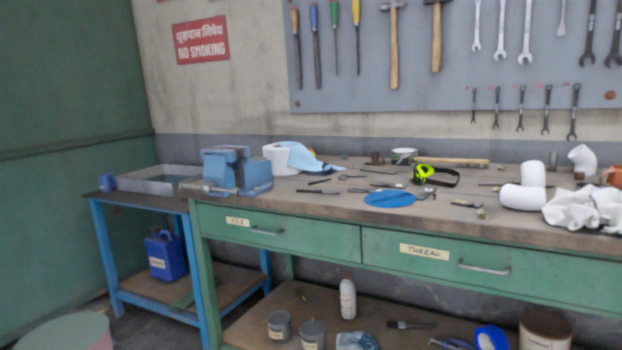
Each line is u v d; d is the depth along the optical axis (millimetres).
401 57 1545
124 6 2202
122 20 2197
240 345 1564
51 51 1889
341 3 1609
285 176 1470
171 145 2377
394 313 1709
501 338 1359
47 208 1924
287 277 2070
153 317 2105
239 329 1665
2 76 1723
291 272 2047
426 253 1017
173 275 2105
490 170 1369
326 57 1703
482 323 1681
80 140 2020
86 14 2021
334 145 1818
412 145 1634
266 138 2004
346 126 1762
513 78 1372
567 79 1296
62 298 2018
